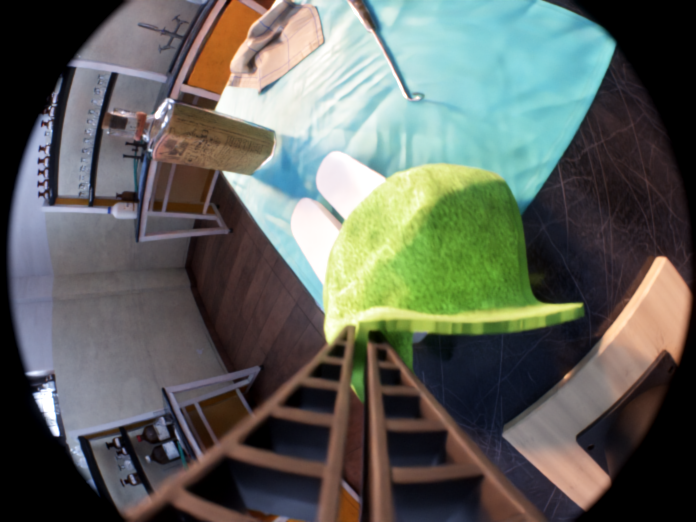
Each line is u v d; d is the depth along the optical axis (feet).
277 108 0.862
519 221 0.368
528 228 0.414
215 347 6.965
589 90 0.282
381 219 0.407
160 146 0.579
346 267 0.473
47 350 2.960
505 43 0.373
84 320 4.445
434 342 0.543
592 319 0.332
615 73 0.225
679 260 0.194
